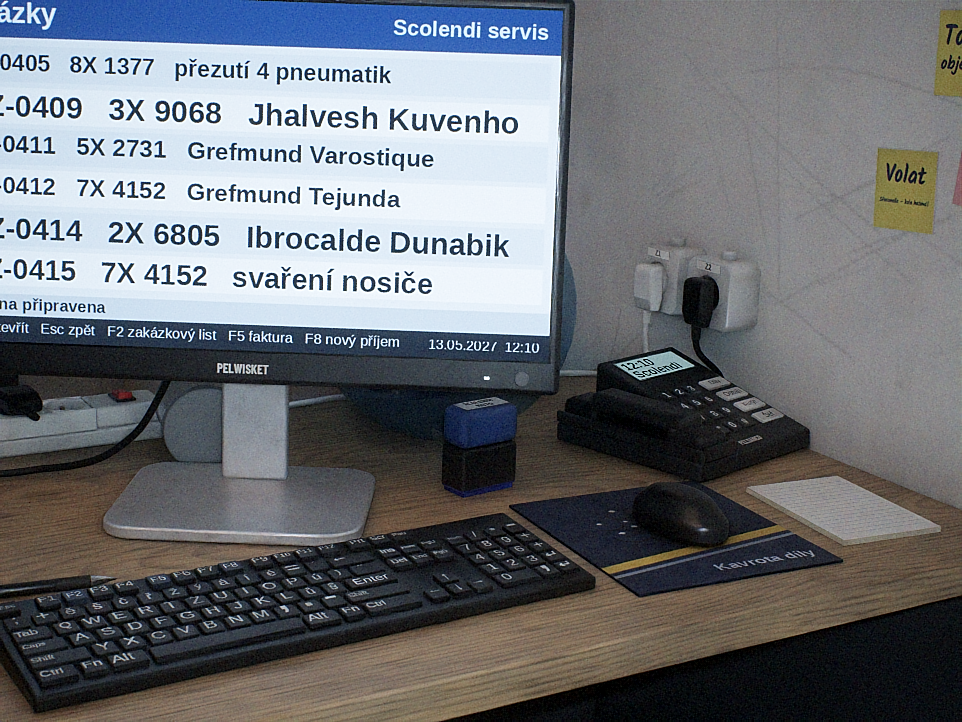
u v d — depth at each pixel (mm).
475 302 1272
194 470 1385
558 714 1902
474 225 1264
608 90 1813
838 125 1481
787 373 1581
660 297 1682
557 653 1056
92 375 1290
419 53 1247
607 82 1813
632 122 1777
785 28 1534
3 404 1438
